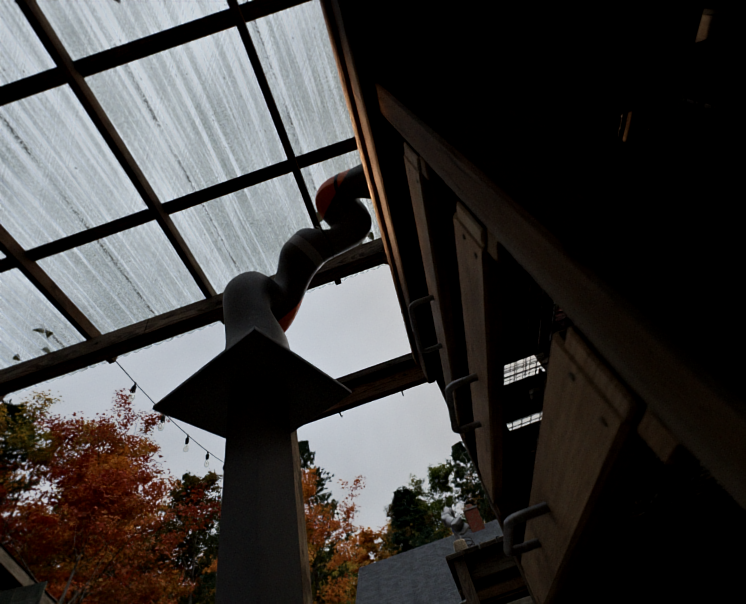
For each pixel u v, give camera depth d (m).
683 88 0.375
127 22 1.609
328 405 0.988
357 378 1.568
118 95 1.728
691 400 0.128
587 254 0.169
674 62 0.394
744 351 0.122
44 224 1.959
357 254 2.184
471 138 0.283
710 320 0.132
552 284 0.196
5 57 1.594
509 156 0.250
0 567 3.781
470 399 0.776
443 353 0.637
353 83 0.493
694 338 0.129
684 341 0.129
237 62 1.759
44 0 1.518
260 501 0.676
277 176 2.034
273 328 1.009
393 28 0.490
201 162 1.956
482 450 0.571
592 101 0.367
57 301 2.082
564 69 0.570
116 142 1.740
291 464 0.803
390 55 0.508
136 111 1.786
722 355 0.122
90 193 1.923
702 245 0.157
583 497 0.246
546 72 0.567
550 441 0.273
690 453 0.149
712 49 0.395
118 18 1.593
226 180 2.028
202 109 1.829
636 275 0.154
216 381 0.841
